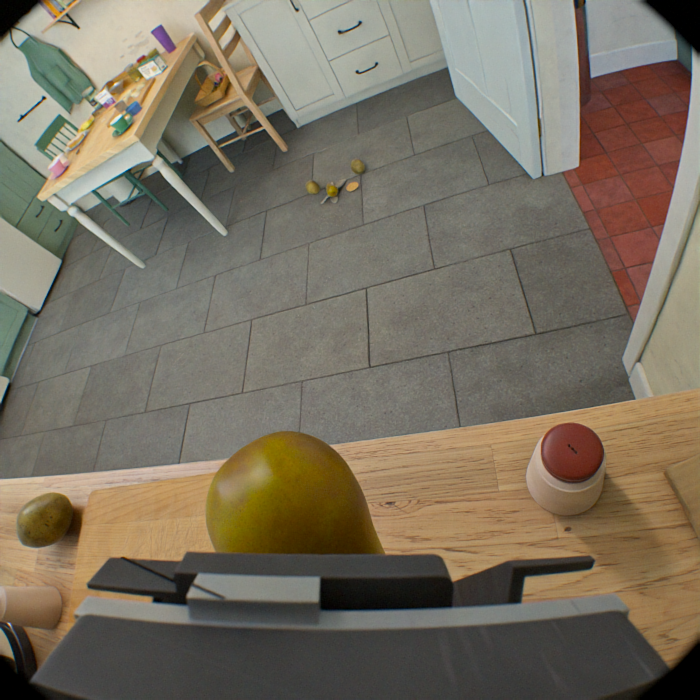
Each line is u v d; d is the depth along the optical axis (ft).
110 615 0.210
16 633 1.544
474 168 5.971
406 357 4.925
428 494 1.224
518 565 0.260
